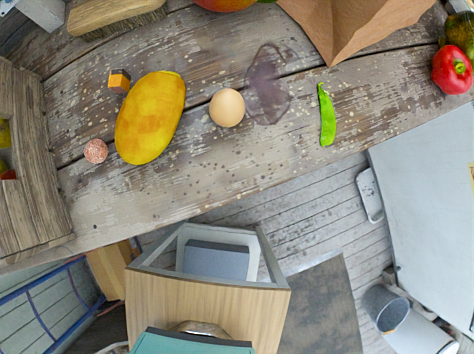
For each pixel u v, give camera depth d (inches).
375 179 40.81
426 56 10.77
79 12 8.95
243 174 10.68
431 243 27.51
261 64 10.73
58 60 10.78
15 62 10.79
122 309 42.24
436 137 22.25
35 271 29.64
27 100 9.05
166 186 10.68
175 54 10.76
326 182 45.29
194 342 14.96
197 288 18.20
